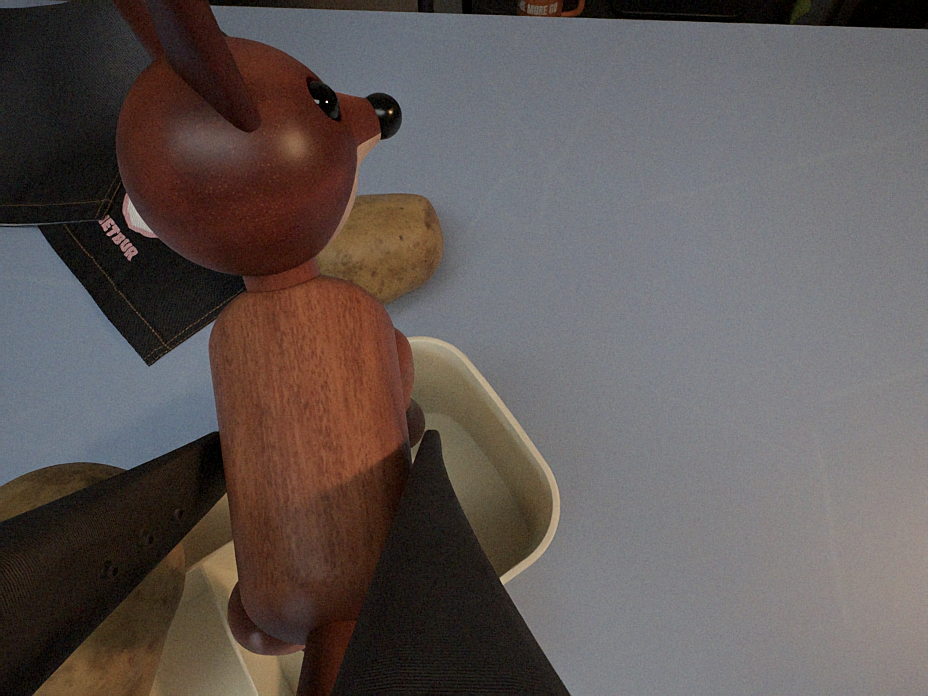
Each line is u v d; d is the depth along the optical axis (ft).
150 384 1.136
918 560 0.942
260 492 0.332
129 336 1.168
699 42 1.502
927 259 1.189
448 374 0.889
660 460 1.030
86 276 1.242
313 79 0.338
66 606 0.250
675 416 1.065
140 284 1.207
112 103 1.450
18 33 1.460
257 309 0.376
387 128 0.390
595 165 1.335
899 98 1.388
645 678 0.885
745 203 1.270
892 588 0.926
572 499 1.007
